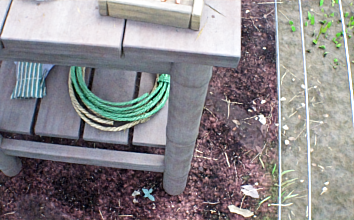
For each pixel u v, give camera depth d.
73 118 1.144
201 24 0.581
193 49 0.564
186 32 0.574
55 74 1.196
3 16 0.573
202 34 0.574
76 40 0.561
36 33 0.563
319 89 1.471
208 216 1.274
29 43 0.565
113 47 0.562
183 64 0.662
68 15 0.577
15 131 1.125
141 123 1.148
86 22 0.573
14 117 1.136
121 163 1.130
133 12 0.562
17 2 0.584
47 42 0.561
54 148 1.128
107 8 0.565
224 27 0.581
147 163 1.126
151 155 1.136
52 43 0.562
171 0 0.585
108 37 0.565
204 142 1.370
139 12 0.560
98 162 1.140
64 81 1.188
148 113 1.108
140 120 1.133
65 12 0.579
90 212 1.260
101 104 1.108
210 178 1.323
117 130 1.117
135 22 0.577
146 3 0.548
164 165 1.126
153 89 1.160
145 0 0.549
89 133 1.129
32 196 1.267
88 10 0.582
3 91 1.166
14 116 1.137
